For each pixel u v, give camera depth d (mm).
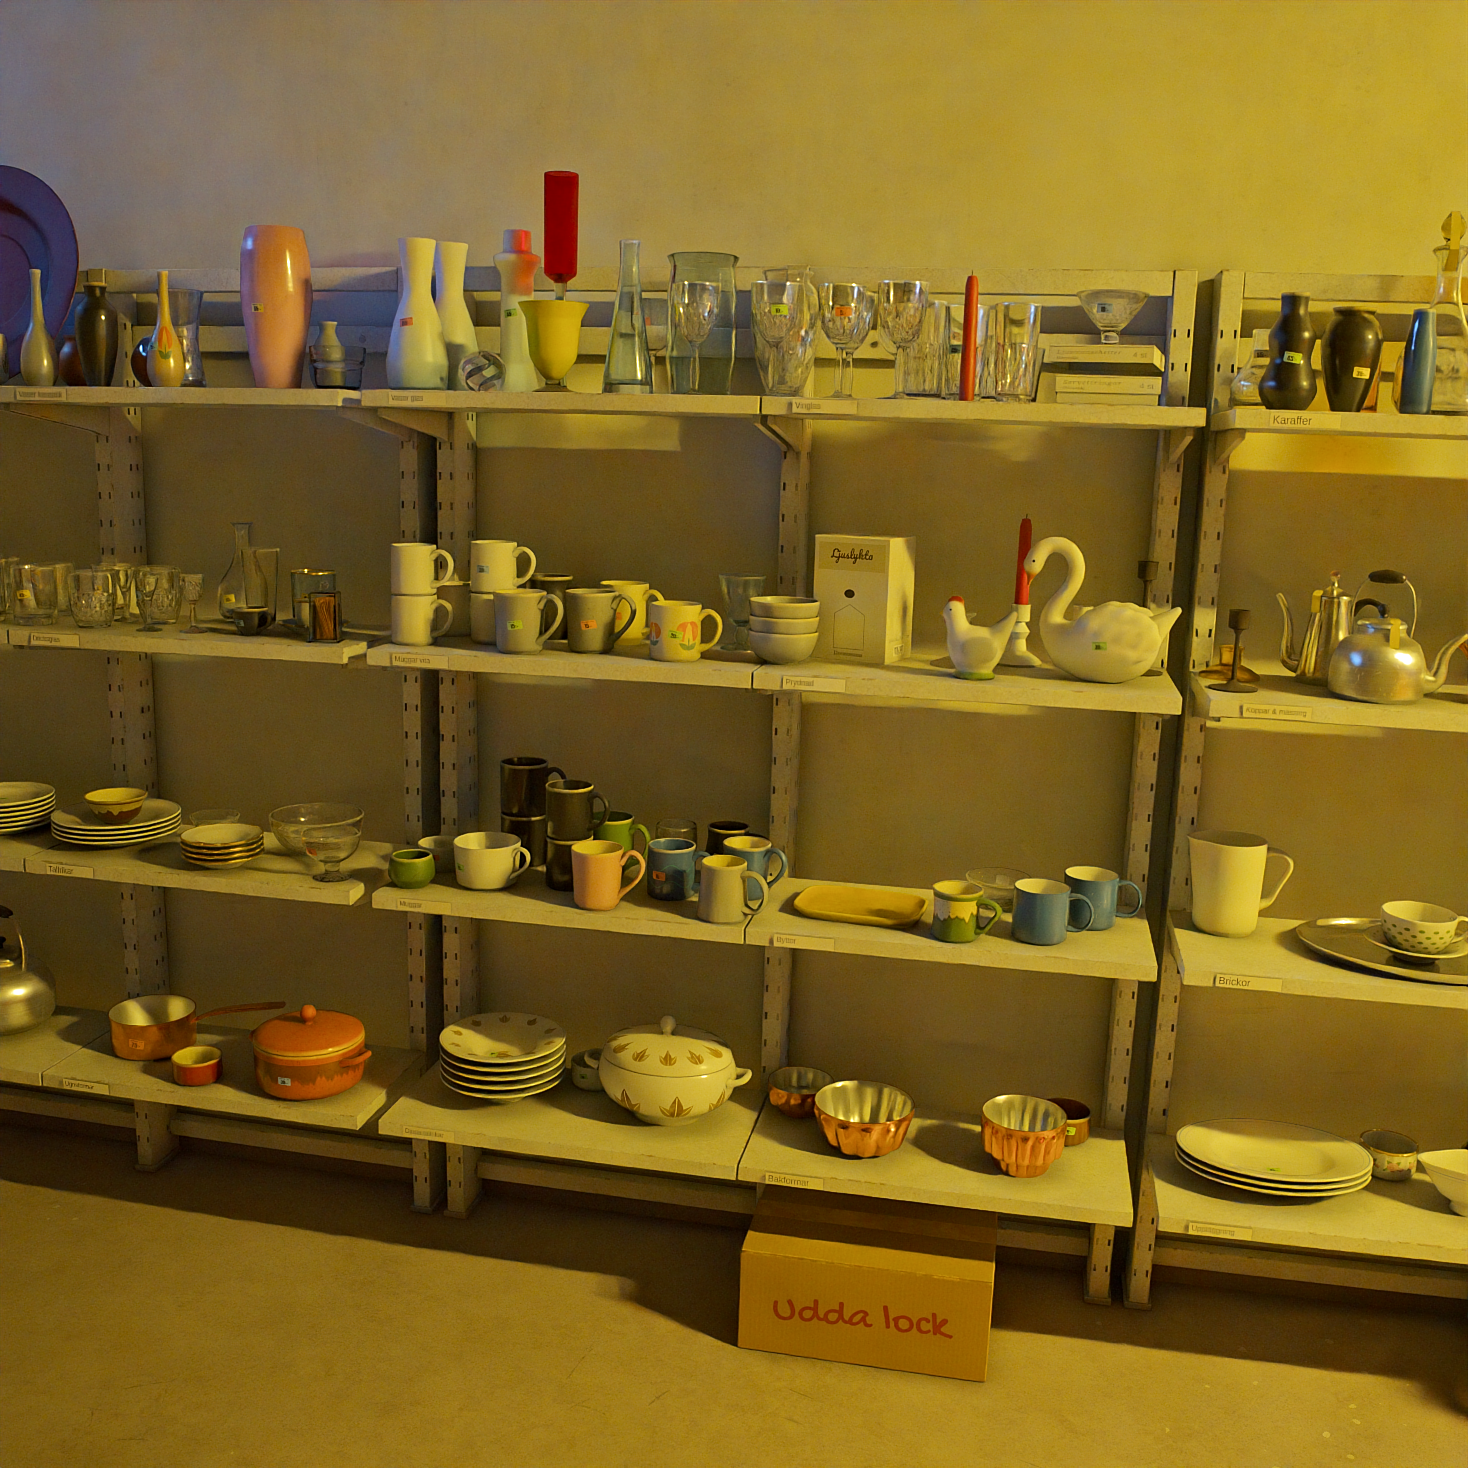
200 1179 2822
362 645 2301
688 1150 2315
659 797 2583
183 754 2763
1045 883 2208
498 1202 2778
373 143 2465
